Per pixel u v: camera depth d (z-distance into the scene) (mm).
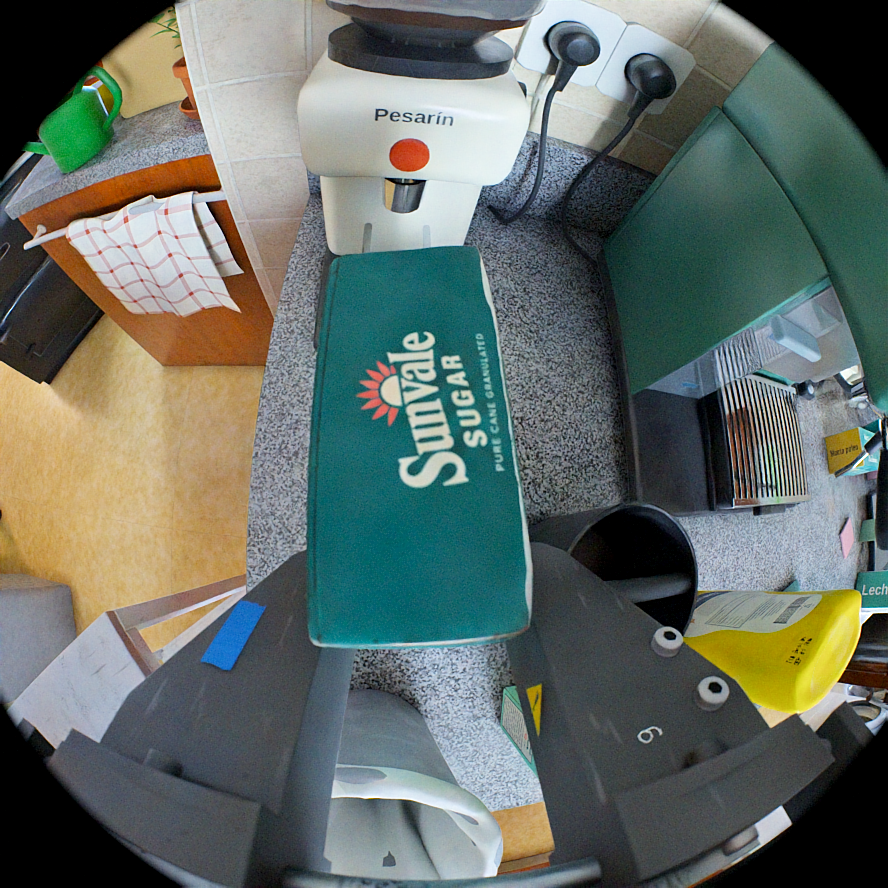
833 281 108
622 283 307
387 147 143
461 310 79
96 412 978
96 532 893
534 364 320
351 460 66
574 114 245
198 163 381
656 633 58
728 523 325
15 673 398
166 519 967
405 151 143
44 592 660
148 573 913
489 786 229
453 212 243
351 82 110
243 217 365
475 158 153
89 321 997
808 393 382
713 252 192
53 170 276
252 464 261
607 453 314
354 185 209
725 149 155
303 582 79
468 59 111
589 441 313
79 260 485
